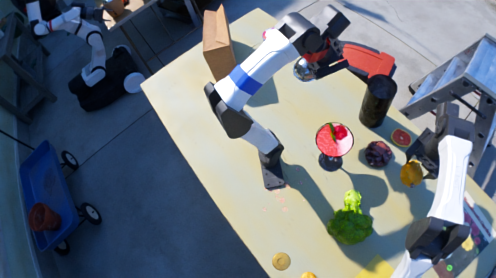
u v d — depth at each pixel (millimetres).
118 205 1812
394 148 900
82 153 2101
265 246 828
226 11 2617
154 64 2430
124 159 1988
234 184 946
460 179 436
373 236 779
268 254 814
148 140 2029
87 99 2160
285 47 507
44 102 2568
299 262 786
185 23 2600
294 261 790
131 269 1575
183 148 1051
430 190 805
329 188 880
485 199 742
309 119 1014
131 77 2131
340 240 731
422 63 1927
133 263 1593
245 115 612
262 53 527
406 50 2012
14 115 2250
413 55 1978
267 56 522
